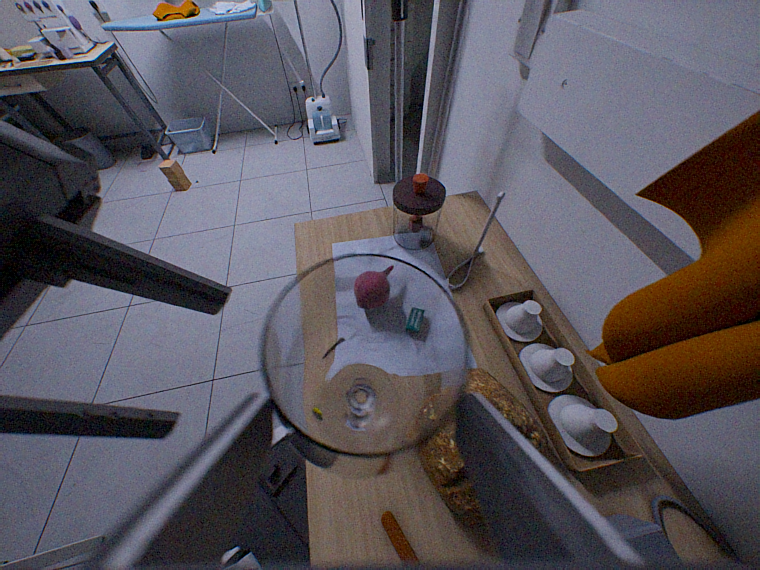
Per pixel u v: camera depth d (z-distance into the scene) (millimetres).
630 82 267
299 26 1984
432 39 643
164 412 89
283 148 2493
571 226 417
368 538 317
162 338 1435
